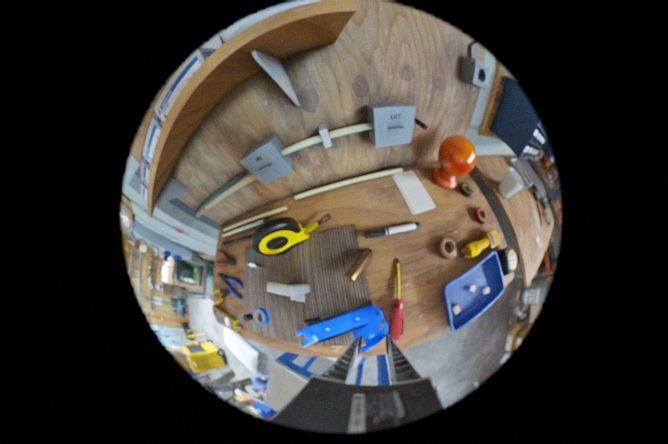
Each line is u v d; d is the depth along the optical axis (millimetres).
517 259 135
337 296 237
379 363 250
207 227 397
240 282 290
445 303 165
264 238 219
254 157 207
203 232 367
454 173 227
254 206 420
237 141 195
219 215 407
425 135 262
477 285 155
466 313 134
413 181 329
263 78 103
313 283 261
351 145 285
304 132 232
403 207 302
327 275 264
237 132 177
